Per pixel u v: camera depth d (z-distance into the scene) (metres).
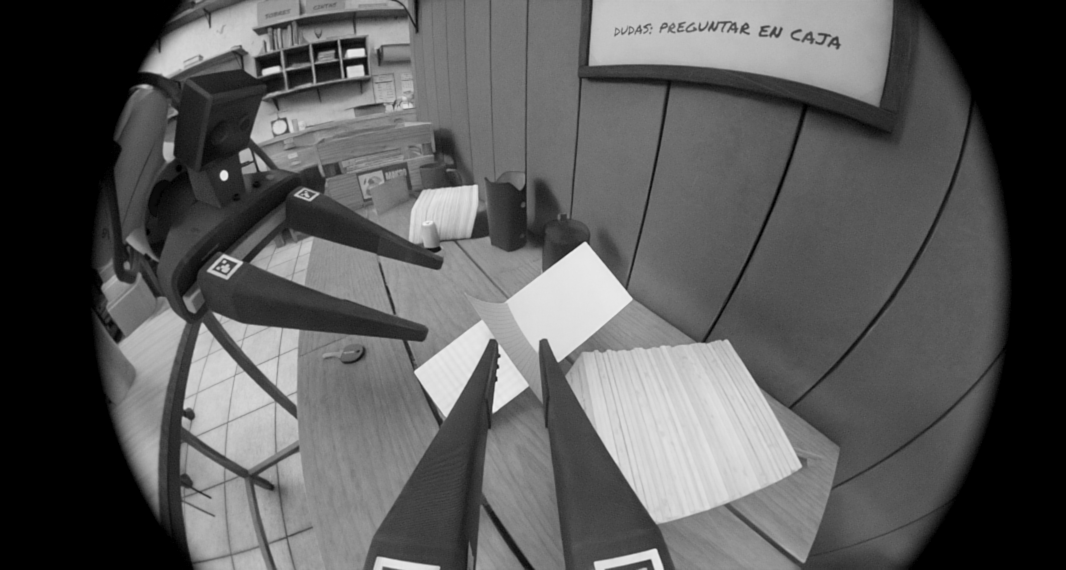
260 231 0.108
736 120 0.194
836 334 0.175
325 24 1.362
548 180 0.450
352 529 0.131
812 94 0.125
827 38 0.097
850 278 0.156
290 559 0.332
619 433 0.156
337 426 0.199
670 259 0.314
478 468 0.065
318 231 0.145
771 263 0.215
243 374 0.775
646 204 0.317
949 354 0.079
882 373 0.138
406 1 1.544
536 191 0.491
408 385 0.249
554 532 0.153
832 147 0.138
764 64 0.146
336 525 0.129
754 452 0.136
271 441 0.601
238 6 0.706
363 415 0.214
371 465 0.177
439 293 0.373
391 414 0.220
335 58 1.600
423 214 0.457
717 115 0.206
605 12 0.228
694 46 0.182
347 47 1.611
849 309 0.161
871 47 0.073
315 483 0.151
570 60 0.310
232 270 0.076
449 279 0.402
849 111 0.108
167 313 0.215
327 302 0.103
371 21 1.602
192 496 0.290
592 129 0.333
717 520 0.150
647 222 0.322
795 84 0.132
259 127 1.451
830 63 0.105
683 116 0.233
